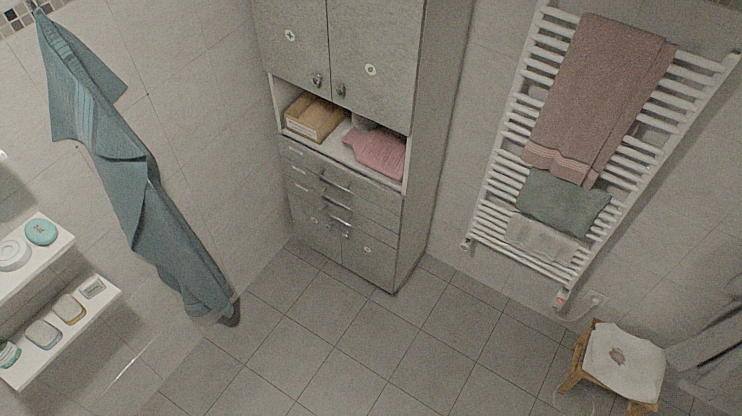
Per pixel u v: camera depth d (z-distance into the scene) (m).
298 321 2.487
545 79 1.494
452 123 1.946
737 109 1.334
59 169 1.340
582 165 1.600
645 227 1.778
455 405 2.261
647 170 1.517
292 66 1.672
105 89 1.343
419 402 2.267
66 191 1.390
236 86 1.806
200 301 2.112
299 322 2.484
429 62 1.440
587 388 2.313
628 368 2.017
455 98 1.850
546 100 1.518
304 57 1.607
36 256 1.259
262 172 2.219
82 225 1.492
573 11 1.393
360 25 1.383
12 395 1.558
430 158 1.932
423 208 2.217
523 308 2.543
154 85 1.486
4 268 1.215
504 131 1.722
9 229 1.295
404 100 1.491
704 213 1.608
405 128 1.576
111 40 1.299
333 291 2.586
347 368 2.353
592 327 2.171
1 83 1.116
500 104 1.755
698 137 1.445
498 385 2.316
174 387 2.292
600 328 2.123
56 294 1.526
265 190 2.312
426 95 1.550
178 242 1.708
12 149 1.206
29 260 1.252
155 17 1.382
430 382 2.320
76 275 1.560
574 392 2.301
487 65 1.672
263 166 2.204
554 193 1.773
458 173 2.130
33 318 1.481
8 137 1.184
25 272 1.233
